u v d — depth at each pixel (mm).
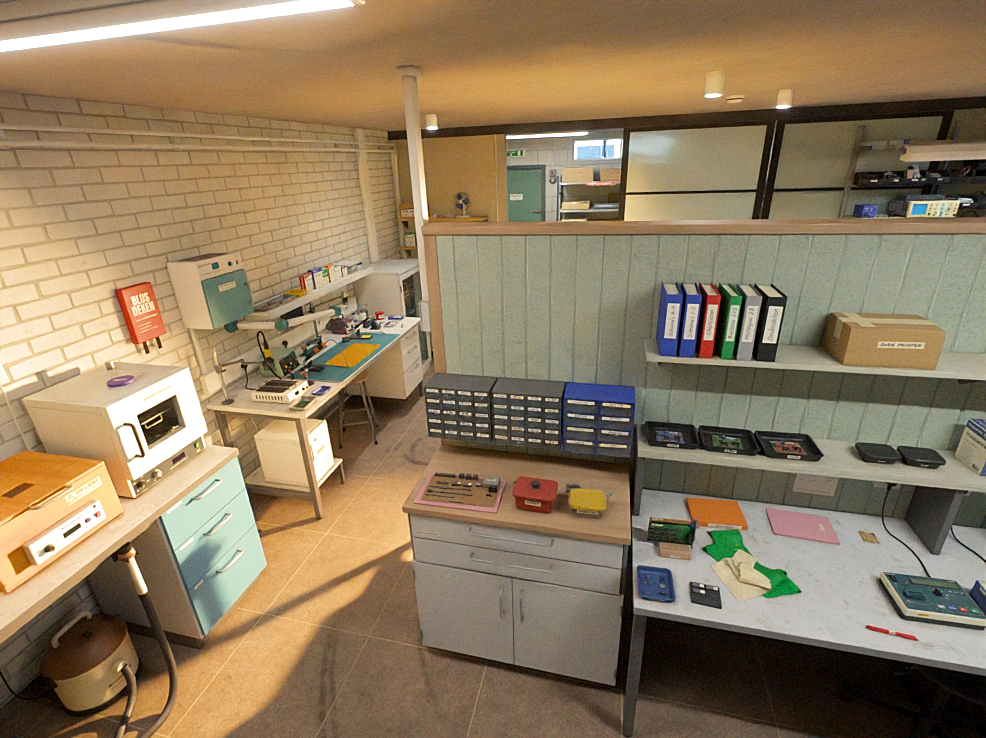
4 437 2013
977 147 3444
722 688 2084
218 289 2781
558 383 2035
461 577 2005
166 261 2693
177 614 2254
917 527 1835
